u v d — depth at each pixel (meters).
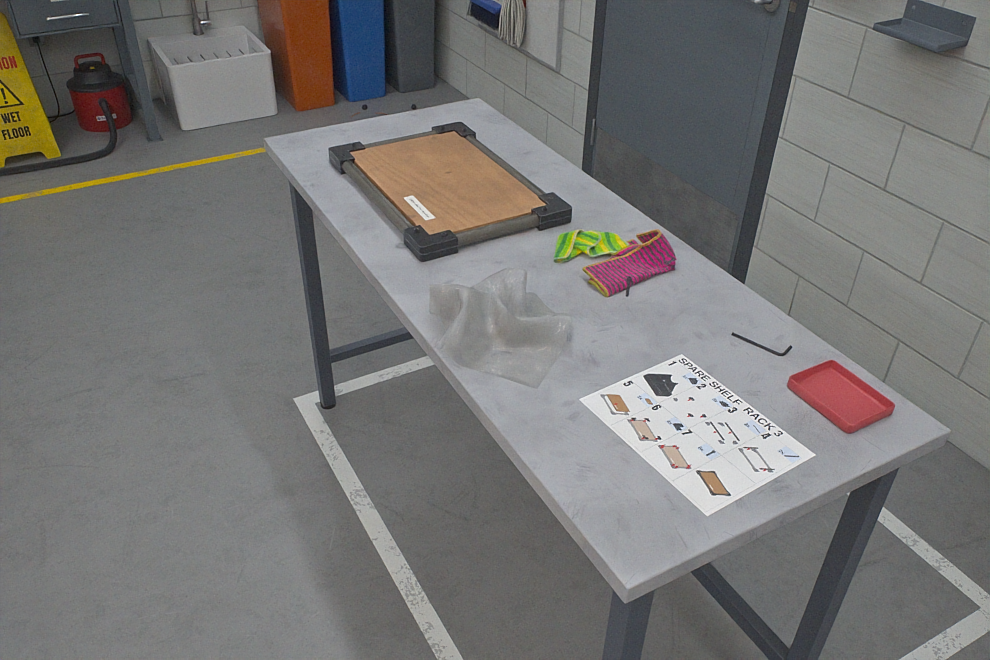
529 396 1.318
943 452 2.452
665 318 1.493
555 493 1.156
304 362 2.734
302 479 2.323
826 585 1.500
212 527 2.183
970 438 2.419
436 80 4.801
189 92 4.084
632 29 3.225
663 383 1.348
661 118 3.222
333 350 2.478
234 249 3.288
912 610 2.018
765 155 2.807
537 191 1.809
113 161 3.892
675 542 1.092
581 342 1.432
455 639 1.934
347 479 2.325
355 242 1.684
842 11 2.395
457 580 2.064
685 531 1.107
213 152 3.988
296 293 3.051
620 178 3.564
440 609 1.997
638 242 1.703
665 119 3.203
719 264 3.162
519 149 2.050
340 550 2.131
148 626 1.947
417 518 2.219
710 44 2.886
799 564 2.121
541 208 1.739
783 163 2.747
